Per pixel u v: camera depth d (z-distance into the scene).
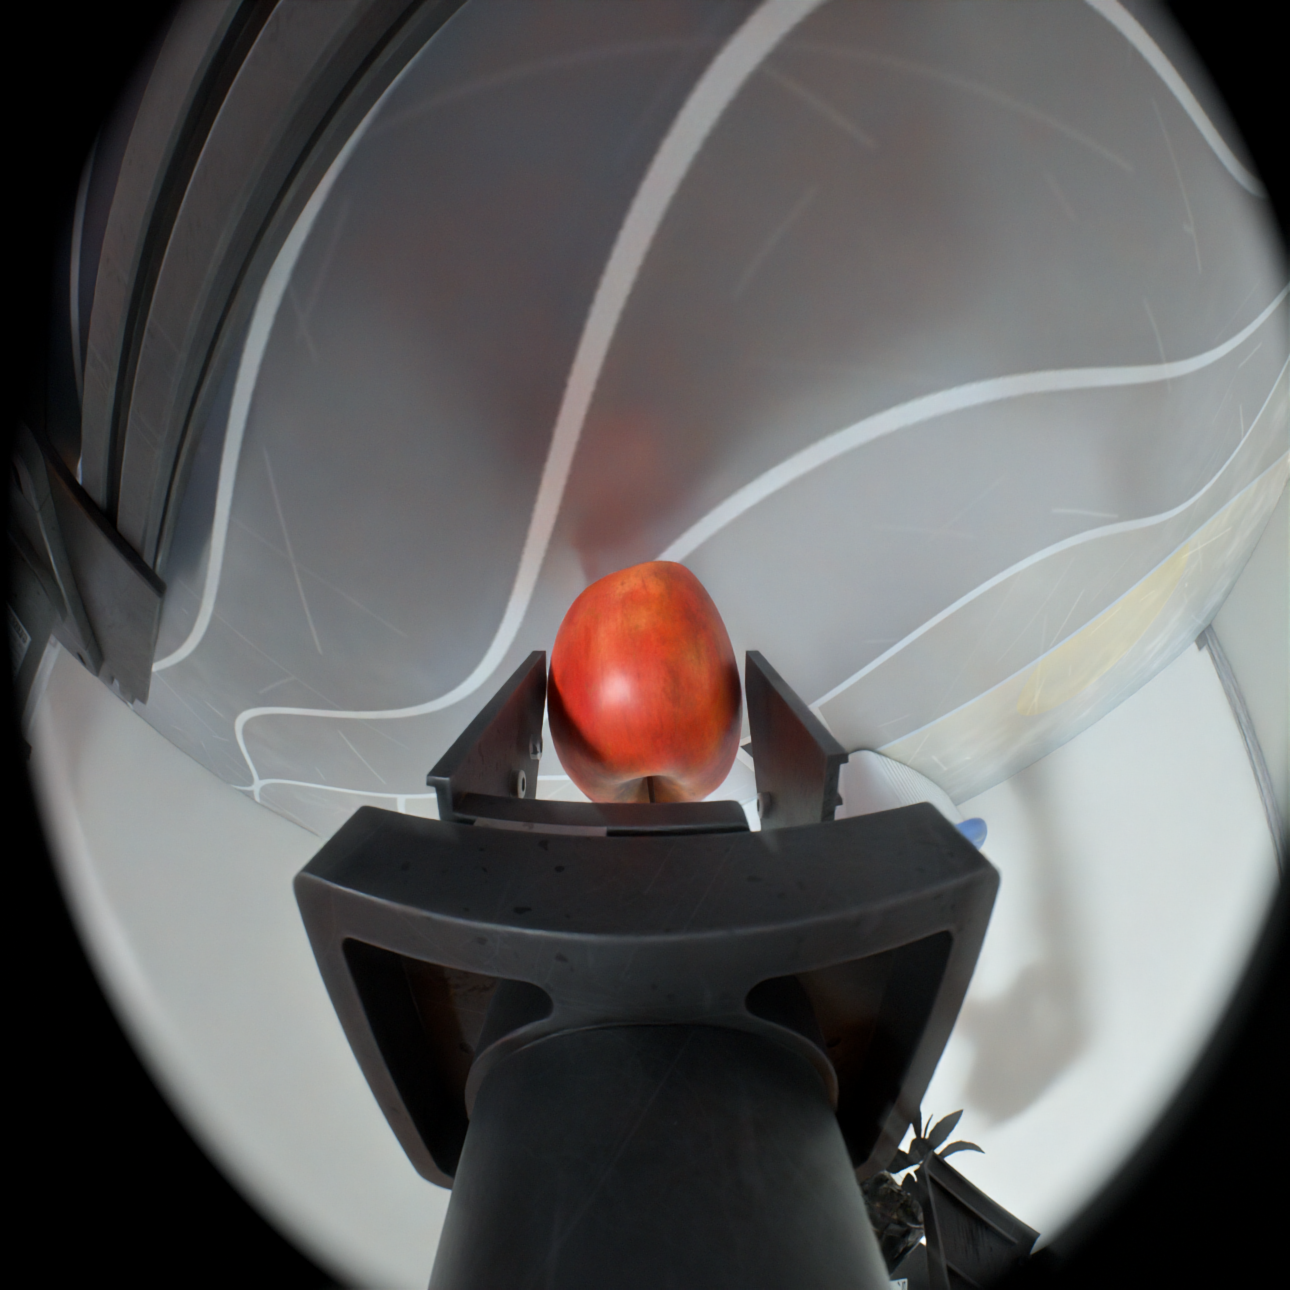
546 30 0.067
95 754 0.197
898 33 0.067
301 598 0.169
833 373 0.127
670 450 0.141
